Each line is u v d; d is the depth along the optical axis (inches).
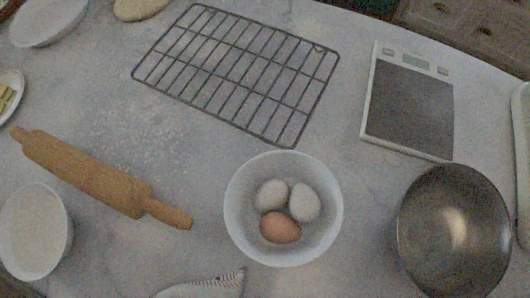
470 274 12.90
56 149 14.68
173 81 17.80
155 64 19.25
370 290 14.06
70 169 14.19
